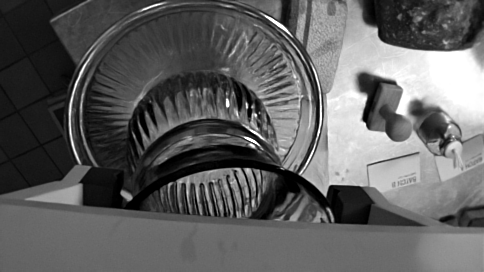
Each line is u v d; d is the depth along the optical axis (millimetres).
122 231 75
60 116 1298
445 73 533
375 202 123
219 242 75
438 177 614
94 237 72
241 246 75
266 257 72
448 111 561
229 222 84
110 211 83
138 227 77
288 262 71
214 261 69
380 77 532
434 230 87
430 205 640
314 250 75
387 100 529
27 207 79
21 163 1634
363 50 514
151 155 134
